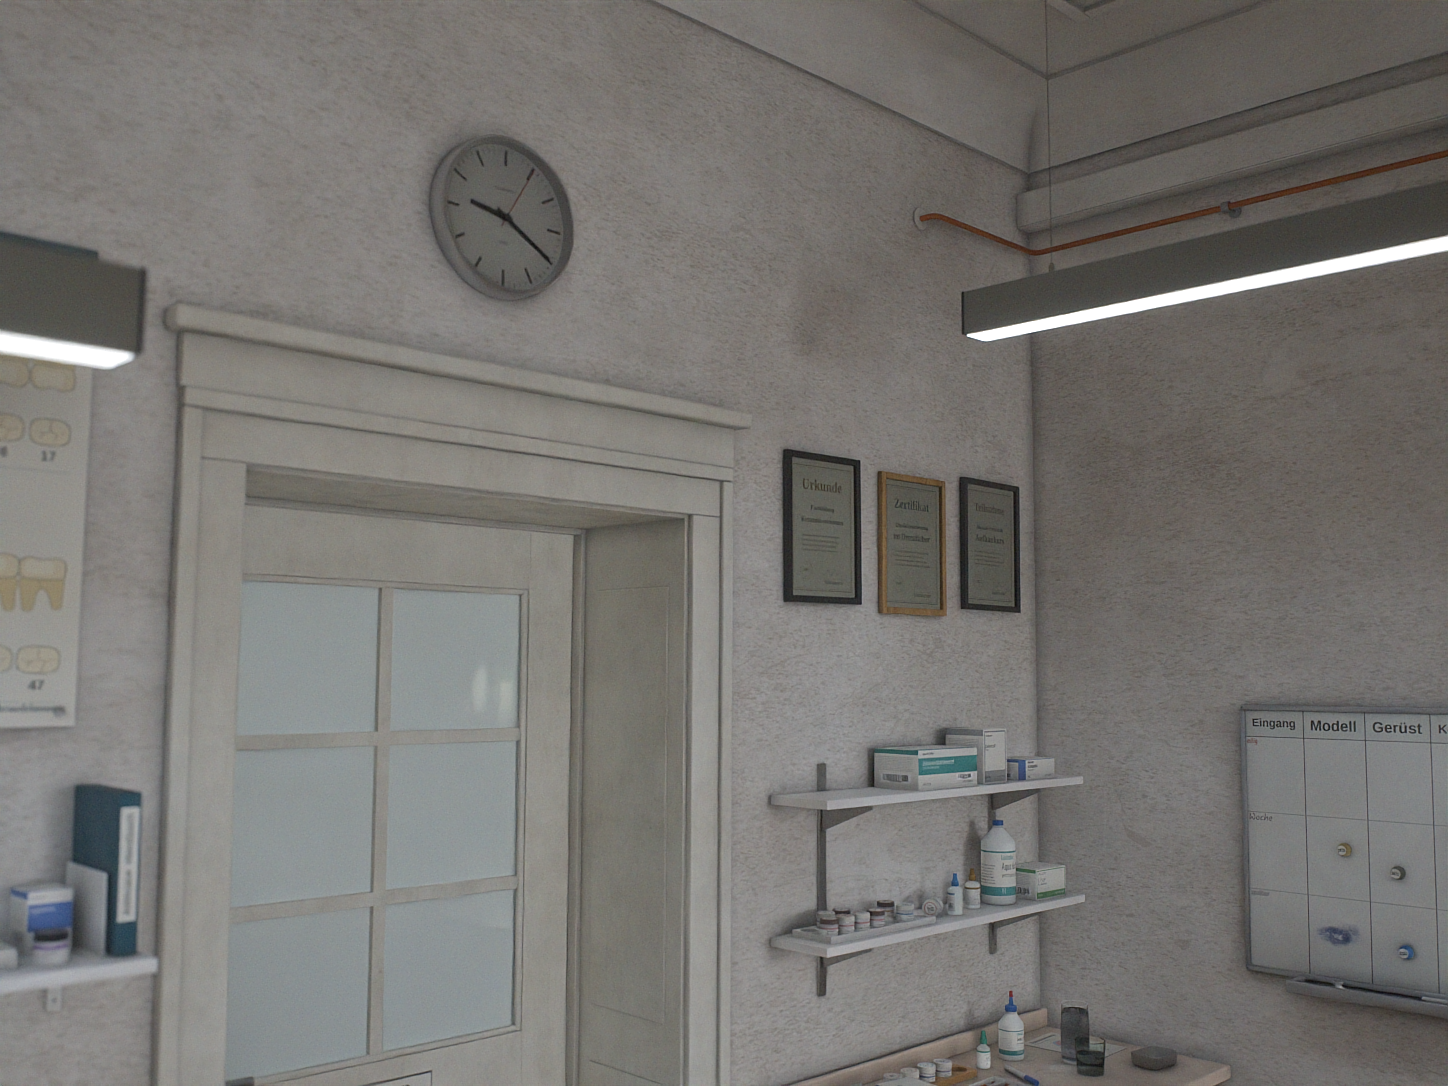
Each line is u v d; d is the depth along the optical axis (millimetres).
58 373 1951
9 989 1663
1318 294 3199
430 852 2774
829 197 3204
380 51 2375
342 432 2259
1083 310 2498
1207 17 3229
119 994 1965
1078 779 3485
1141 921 3410
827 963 2993
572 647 3032
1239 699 3269
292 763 2577
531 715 2949
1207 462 3372
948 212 3537
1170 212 3491
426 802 2775
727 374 2927
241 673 2518
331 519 2647
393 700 2737
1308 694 3151
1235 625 3290
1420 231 2073
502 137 2498
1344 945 3036
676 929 2745
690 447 2807
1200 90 3421
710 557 2834
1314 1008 3087
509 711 2932
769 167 3064
